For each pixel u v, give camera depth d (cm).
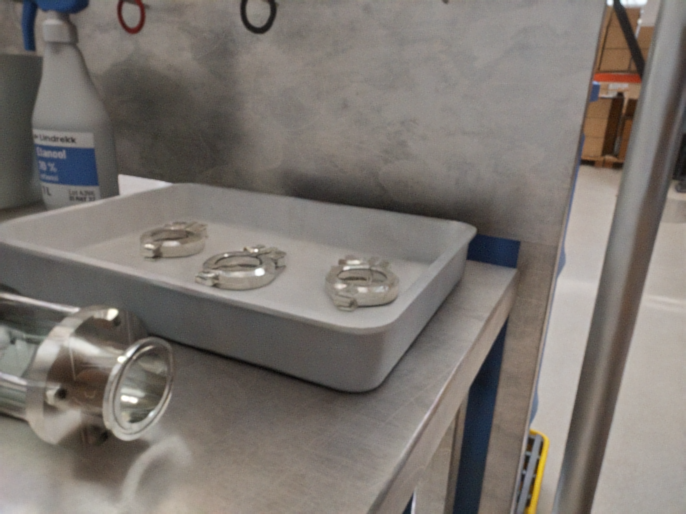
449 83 57.0
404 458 27.3
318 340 31.7
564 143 53.5
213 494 24.3
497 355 90.6
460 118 57.5
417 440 28.8
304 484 25.1
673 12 27.1
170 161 78.7
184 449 27.1
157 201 61.7
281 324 32.6
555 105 52.9
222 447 27.3
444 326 41.8
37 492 24.1
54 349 24.4
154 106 77.1
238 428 28.8
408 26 57.3
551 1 50.6
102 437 27.2
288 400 31.5
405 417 30.4
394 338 33.6
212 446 27.4
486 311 44.8
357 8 59.3
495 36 53.7
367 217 56.3
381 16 58.4
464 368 37.1
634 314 32.3
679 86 27.8
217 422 29.3
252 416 29.9
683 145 671.6
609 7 683.4
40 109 62.3
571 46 50.9
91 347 26.2
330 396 32.0
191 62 71.9
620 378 33.8
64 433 25.4
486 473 69.0
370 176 64.3
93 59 80.0
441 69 57.0
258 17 65.3
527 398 63.4
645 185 29.7
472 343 39.4
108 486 24.6
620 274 31.5
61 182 64.3
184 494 24.3
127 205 57.8
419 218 53.9
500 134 56.0
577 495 36.8
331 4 60.6
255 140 70.6
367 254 56.7
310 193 69.0
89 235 54.0
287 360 33.2
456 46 55.6
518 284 60.0
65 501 23.7
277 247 57.8
